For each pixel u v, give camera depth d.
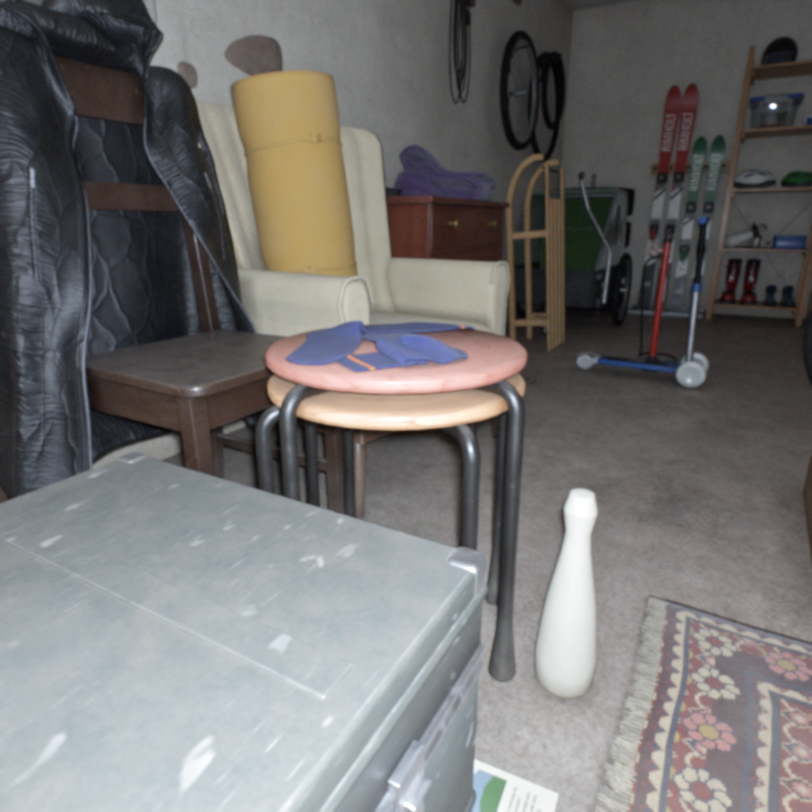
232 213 1.475
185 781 0.271
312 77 1.308
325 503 1.455
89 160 1.117
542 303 3.561
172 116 1.137
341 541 0.475
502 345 0.829
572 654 0.824
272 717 0.306
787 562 1.203
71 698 0.318
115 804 0.260
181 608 0.389
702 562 1.202
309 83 1.306
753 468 1.666
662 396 2.363
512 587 0.795
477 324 1.678
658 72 4.338
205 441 0.878
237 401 0.932
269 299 1.342
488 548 1.254
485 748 0.775
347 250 1.478
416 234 2.049
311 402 0.712
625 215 3.937
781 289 4.315
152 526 0.499
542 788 0.719
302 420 1.407
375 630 0.371
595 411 2.173
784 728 0.799
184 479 0.590
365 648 0.355
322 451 1.788
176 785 0.269
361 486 1.361
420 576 0.428
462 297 1.779
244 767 0.278
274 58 1.854
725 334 3.695
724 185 4.320
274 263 1.447
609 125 4.596
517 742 0.784
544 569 1.178
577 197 4.089
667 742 0.777
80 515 0.517
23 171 0.895
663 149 4.403
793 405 2.246
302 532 0.489
